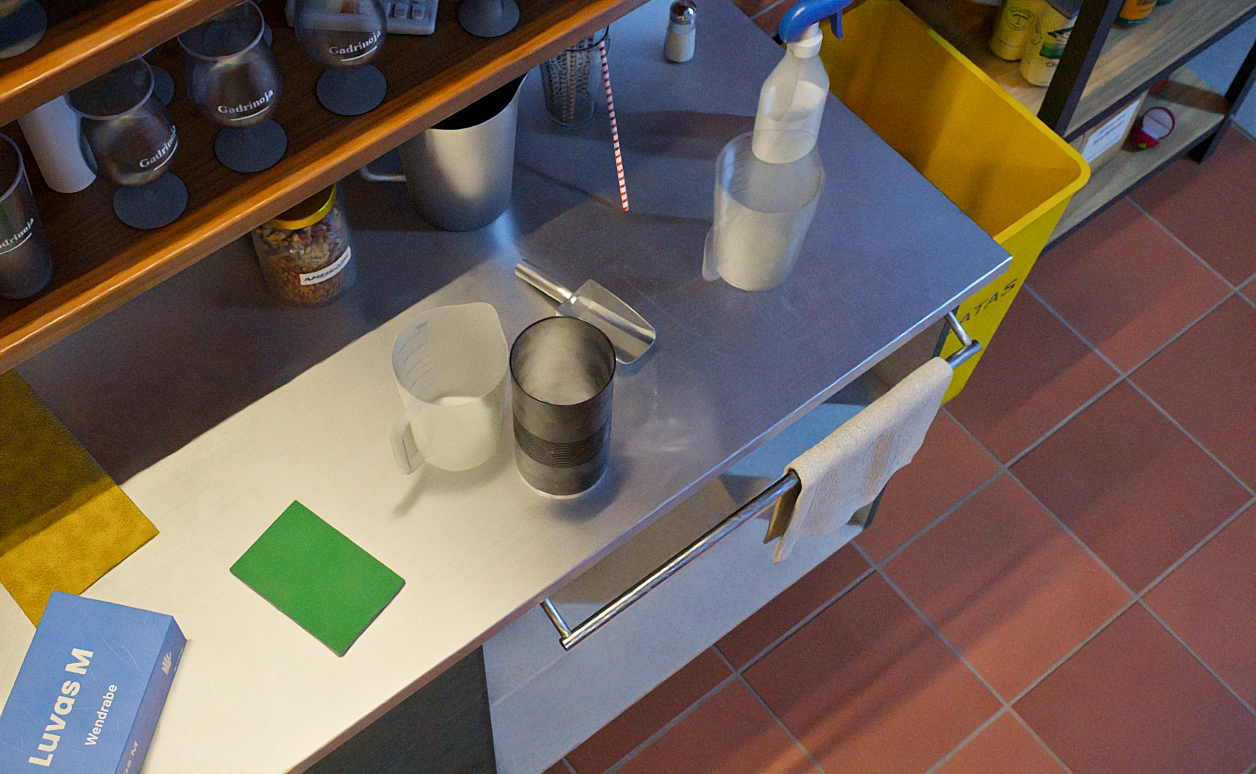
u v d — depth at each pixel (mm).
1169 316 2852
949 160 2475
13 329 1368
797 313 1771
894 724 2461
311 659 1556
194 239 1419
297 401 1703
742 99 1926
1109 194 2814
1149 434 2729
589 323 1524
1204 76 3141
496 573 1606
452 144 1660
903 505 2652
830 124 1909
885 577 2585
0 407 1687
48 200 1438
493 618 1581
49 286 1391
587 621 1659
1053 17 2310
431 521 1634
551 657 1981
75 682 1472
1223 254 2923
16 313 1376
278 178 1455
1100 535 2630
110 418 1688
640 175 1865
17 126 1480
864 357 1743
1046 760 2436
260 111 1382
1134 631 2545
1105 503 2660
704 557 2469
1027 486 2674
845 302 1779
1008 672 2507
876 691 2487
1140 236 2941
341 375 1720
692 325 1760
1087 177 2227
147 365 1722
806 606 2557
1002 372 2787
